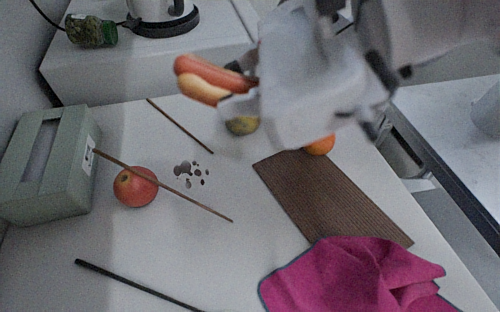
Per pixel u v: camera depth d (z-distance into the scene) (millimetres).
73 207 406
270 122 179
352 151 509
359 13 216
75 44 607
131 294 352
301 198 438
